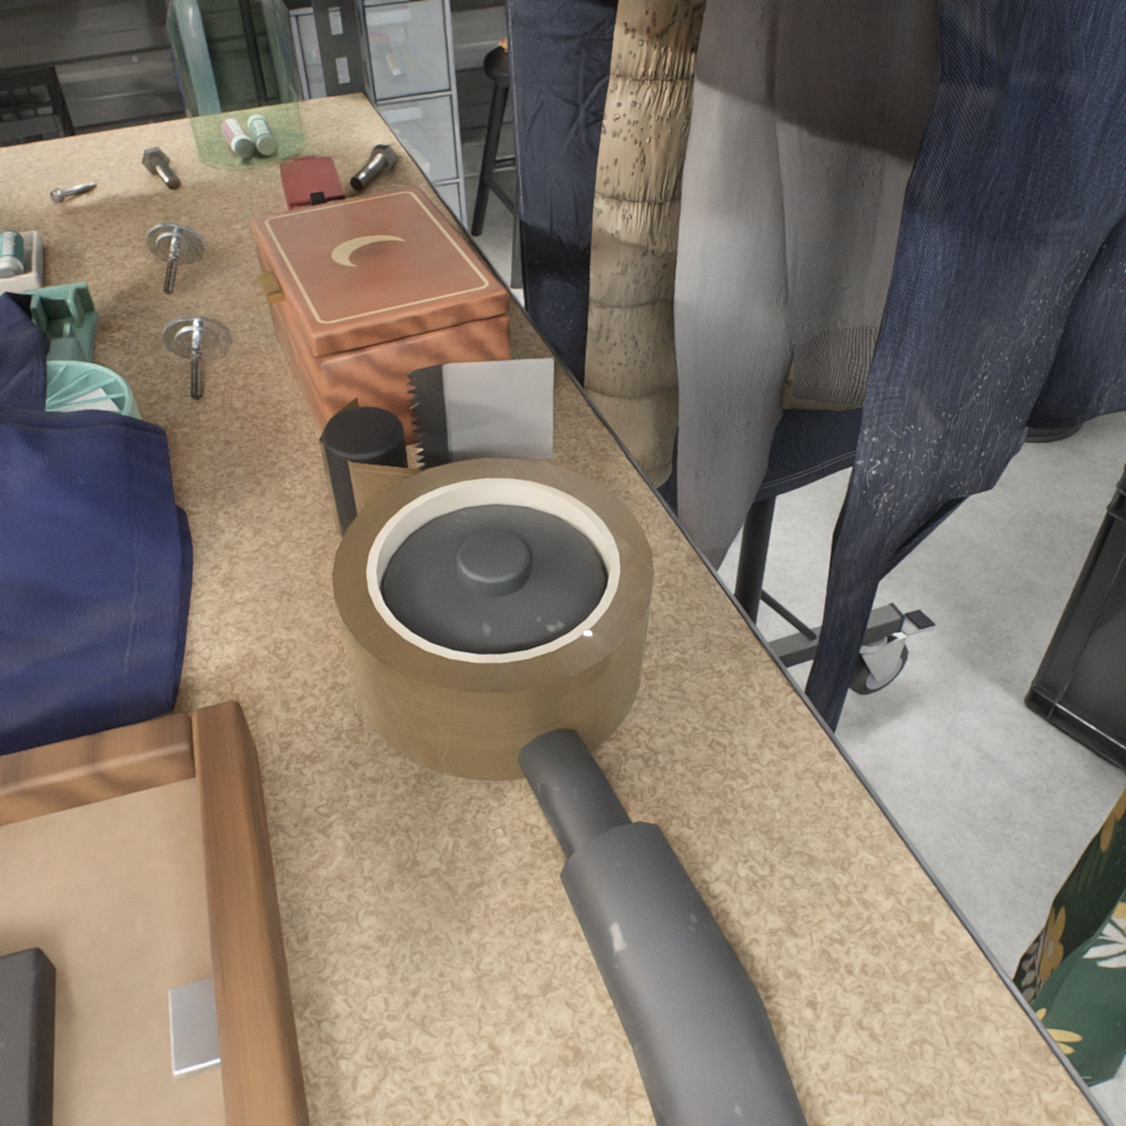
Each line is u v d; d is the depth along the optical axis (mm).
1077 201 393
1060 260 410
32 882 302
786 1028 281
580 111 662
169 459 441
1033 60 343
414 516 354
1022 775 1368
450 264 471
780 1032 280
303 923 307
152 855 309
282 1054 250
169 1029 270
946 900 310
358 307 443
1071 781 1359
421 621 326
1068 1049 561
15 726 360
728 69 464
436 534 352
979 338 427
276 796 340
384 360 448
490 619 325
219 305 587
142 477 428
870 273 550
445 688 300
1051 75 353
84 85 2396
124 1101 256
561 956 298
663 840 284
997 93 343
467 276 462
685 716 362
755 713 362
